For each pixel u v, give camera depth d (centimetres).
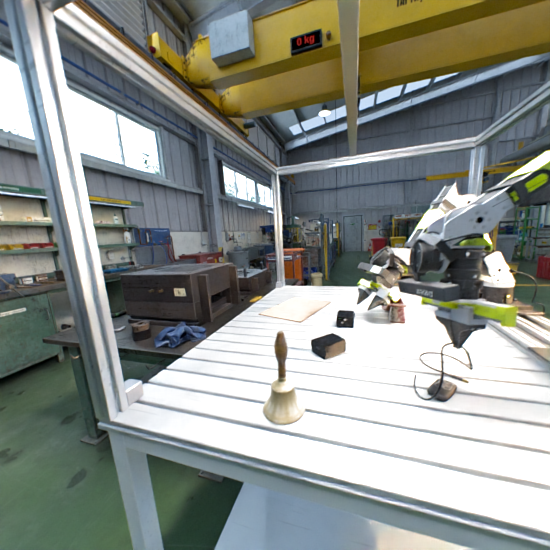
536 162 41.7
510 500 28.7
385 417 42.4
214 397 50.4
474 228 41.8
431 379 52.2
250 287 206.4
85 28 41.7
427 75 509.7
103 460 136.2
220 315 156.7
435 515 28.7
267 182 1074.4
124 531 101.9
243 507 87.8
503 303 83.0
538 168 38.7
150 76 55.0
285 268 514.6
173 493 116.1
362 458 35.0
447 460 34.0
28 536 102.2
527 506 28.0
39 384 216.3
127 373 226.1
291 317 95.0
